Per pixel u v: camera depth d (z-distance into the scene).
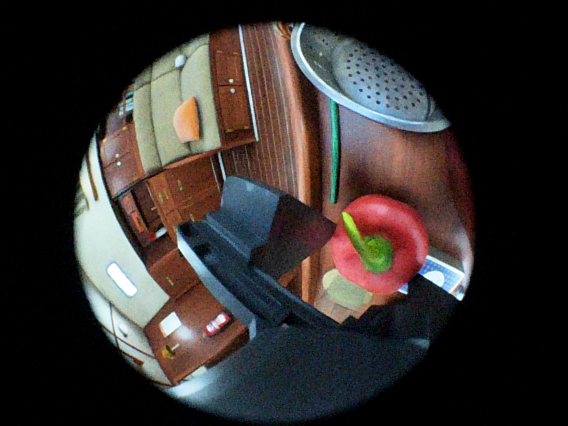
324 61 0.065
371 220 0.083
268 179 1.244
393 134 0.084
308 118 0.110
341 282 0.209
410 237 0.066
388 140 0.090
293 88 0.090
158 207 1.121
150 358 0.644
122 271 0.903
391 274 0.081
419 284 0.062
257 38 0.464
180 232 0.058
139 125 0.670
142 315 1.054
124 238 0.945
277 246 0.064
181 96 0.711
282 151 1.014
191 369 0.753
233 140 0.945
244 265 0.053
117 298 0.786
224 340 1.081
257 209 0.054
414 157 0.080
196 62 0.453
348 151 0.122
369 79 0.065
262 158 1.162
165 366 0.695
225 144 0.885
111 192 0.802
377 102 0.076
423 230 0.062
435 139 0.055
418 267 0.064
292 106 0.102
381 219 0.079
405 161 0.089
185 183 1.288
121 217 1.085
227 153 1.397
